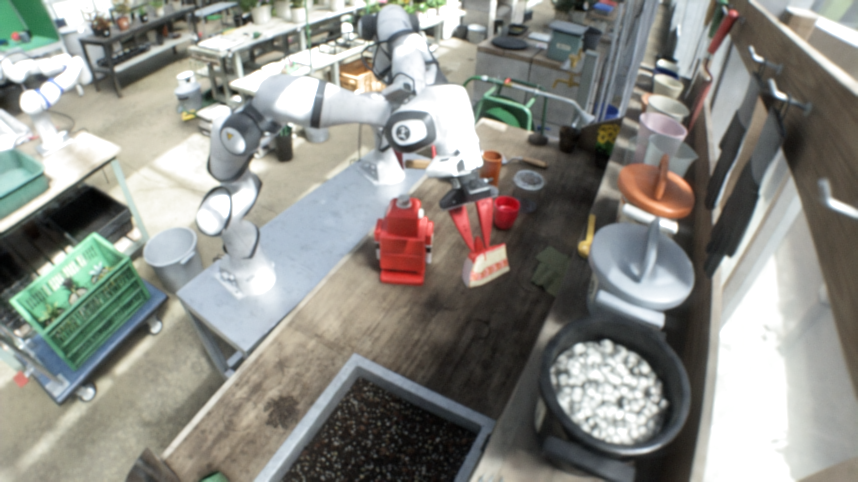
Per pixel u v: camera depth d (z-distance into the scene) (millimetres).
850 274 219
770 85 349
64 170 1761
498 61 2798
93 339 1669
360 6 3690
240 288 1394
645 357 450
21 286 1841
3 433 1535
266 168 3078
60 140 1951
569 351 461
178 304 2158
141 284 1843
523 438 479
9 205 1489
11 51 3507
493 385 1017
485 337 1116
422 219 1200
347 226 1680
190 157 3201
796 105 345
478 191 825
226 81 3194
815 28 691
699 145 938
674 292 505
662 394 419
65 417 1624
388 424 984
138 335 1997
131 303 1833
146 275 2294
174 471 817
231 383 991
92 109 4028
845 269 225
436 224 1427
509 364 1059
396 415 999
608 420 399
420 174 1945
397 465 922
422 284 1232
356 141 3362
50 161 1830
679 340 578
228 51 2821
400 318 1153
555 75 2667
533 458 461
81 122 3804
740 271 852
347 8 3718
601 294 524
